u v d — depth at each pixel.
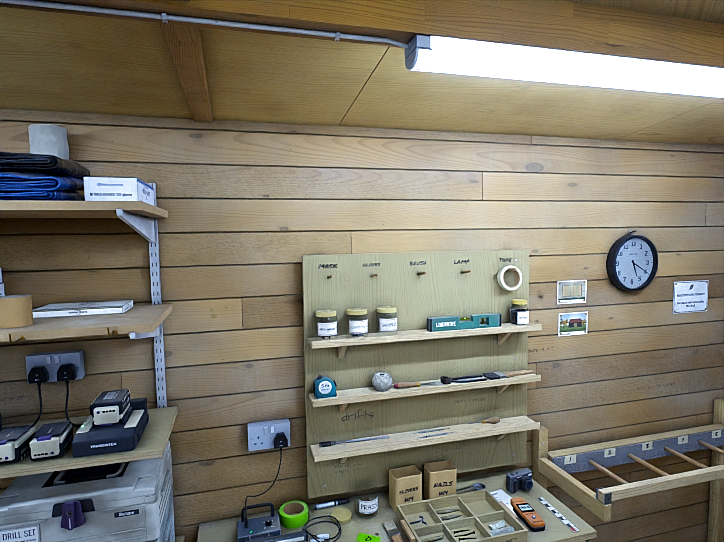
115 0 0.709
